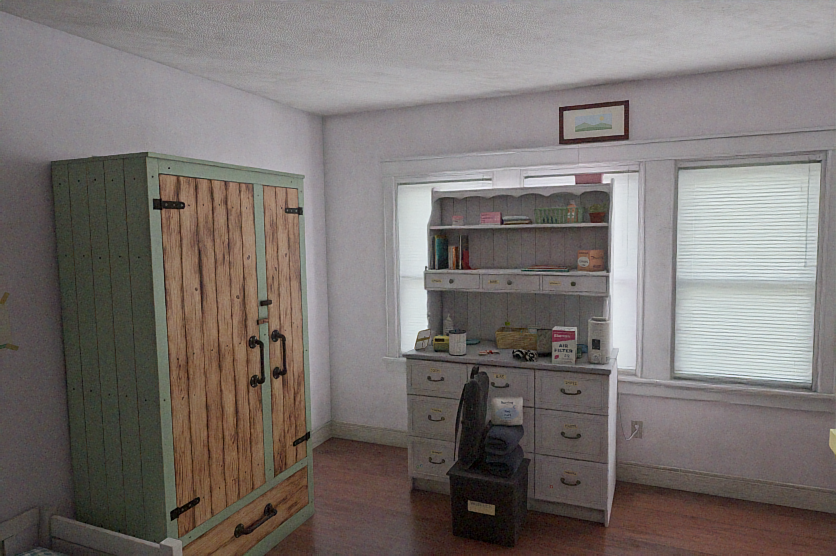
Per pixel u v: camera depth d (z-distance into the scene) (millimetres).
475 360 3294
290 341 3061
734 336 3364
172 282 2313
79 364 2443
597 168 3583
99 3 2181
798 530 3040
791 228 3209
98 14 2289
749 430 3363
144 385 2293
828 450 3211
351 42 2672
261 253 2826
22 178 2326
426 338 3582
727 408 3400
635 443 3630
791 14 2408
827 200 3095
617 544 2932
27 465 2365
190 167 2390
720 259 3362
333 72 3164
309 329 4256
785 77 3145
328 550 2919
